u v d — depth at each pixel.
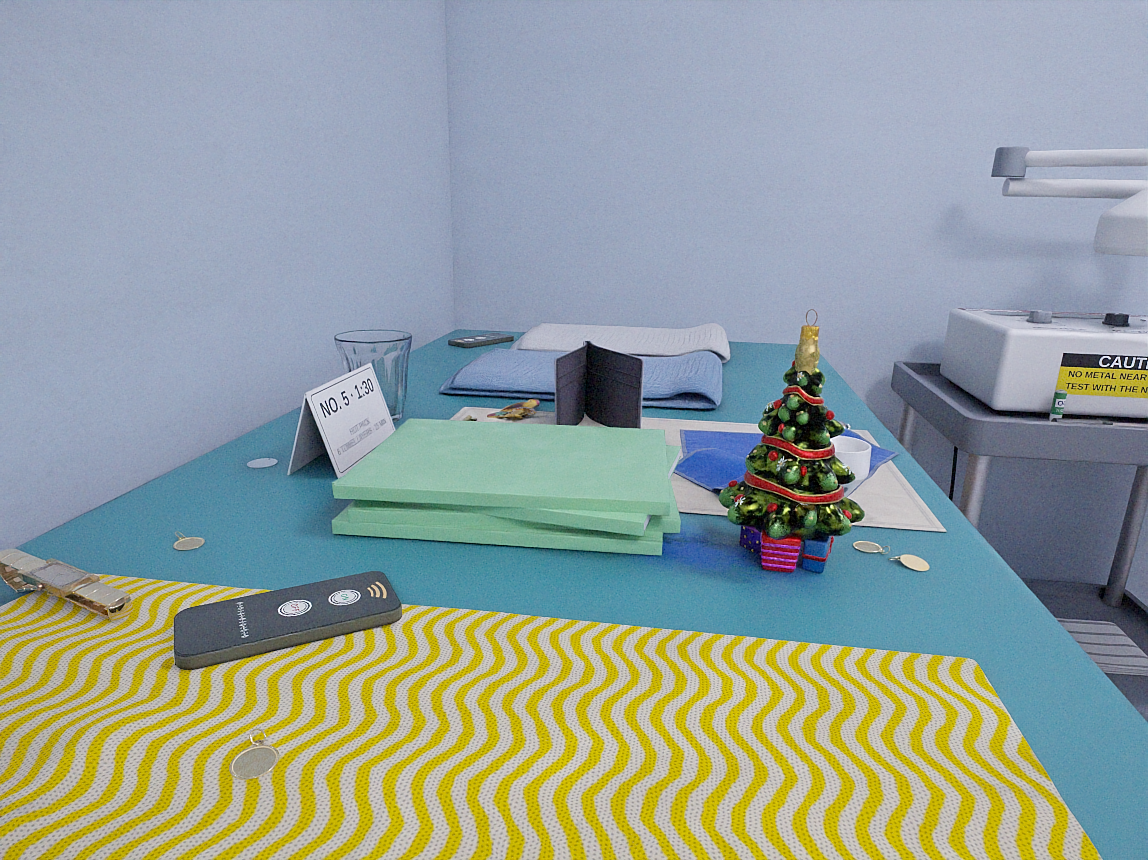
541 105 1.403
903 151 1.339
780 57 1.323
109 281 0.622
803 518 0.449
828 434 0.450
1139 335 1.040
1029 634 0.412
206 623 0.387
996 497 1.499
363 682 0.356
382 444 0.589
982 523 1.519
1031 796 0.295
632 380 0.733
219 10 0.740
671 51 1.345
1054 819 0.284
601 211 1.444
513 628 0.404
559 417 0.723
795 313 1.449
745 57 1.331
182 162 0.701
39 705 0.334
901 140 1.335
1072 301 1.373
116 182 0.623
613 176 1.422
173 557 0.478
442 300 1.467
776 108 1.348
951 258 1.380
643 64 1.358
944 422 1.090
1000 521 1.512
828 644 0.398
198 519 0.536
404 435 0.613
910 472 0.668
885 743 0.323
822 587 0.459
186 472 0.627
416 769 0.301
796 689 0.358
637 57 1.356
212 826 0.272
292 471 0.630
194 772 0.298
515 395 0.890
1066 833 0.277
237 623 0.387
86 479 0.611
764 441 0.475
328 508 0.560
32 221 0.546
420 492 0.498
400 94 1.198
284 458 0.667
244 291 0.812
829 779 0.302
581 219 1.454
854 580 0.468
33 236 0.547
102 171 0.607
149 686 0.349
